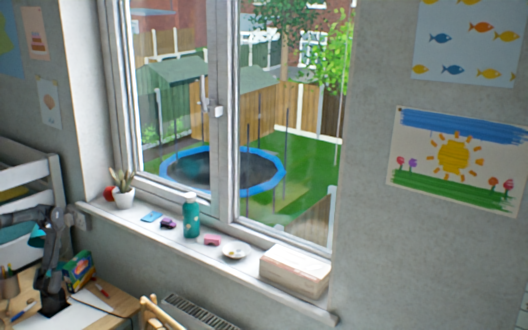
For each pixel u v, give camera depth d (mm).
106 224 2015
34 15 1855
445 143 1063
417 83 1061
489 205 1048
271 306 1563
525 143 969
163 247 1770
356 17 1098
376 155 1172
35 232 1817
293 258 1561
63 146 2027
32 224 2037
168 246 1748
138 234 1840
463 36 977
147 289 1978
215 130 1698
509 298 1087
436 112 1054
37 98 2032
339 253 1332
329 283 1386
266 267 1548
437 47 1013
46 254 1754
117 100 1978
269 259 1551
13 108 2181
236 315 1685
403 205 1171
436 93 1044
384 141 1149
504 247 1059
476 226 1081
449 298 1175
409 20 1031
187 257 1700
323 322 1404
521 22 911
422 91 1060
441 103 1044
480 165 1034
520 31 917
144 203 2057
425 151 1095
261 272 1569
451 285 1161
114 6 1821
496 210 1043
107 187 2053
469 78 994
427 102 1061
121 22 1854
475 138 1023
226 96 1613
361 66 1126
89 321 1768
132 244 1944
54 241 1723
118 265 2057
